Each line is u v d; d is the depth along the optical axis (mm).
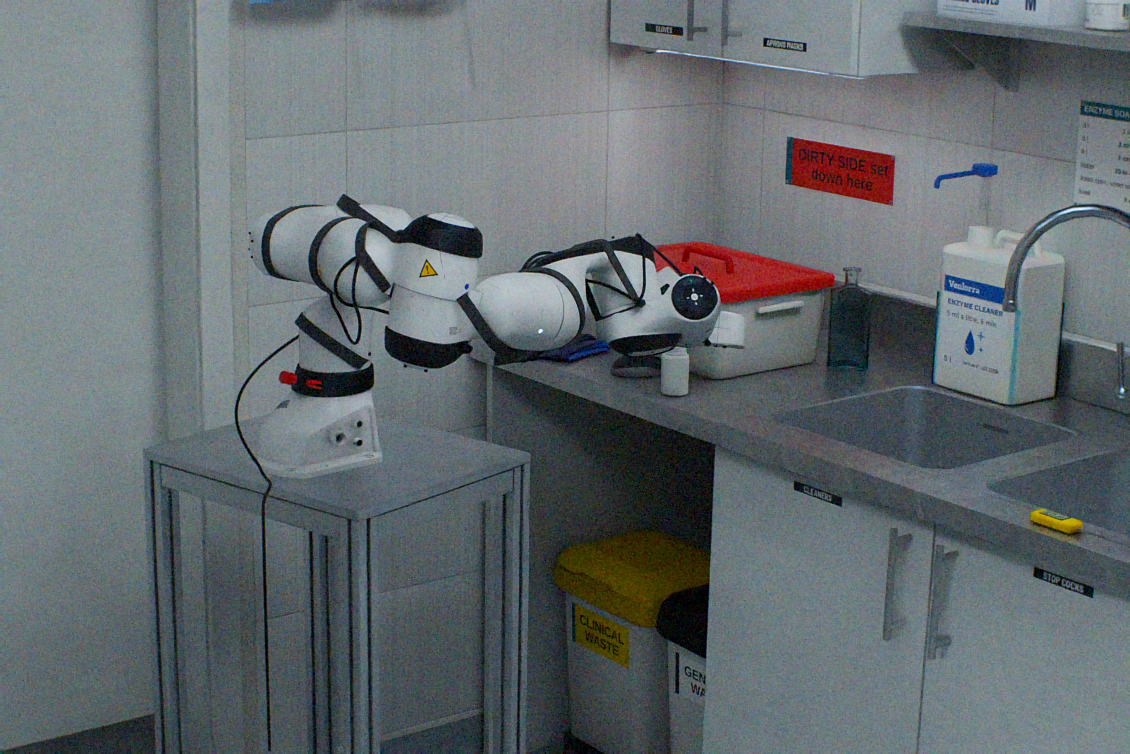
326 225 2915
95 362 3563
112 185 3511
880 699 3154
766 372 3643
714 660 3469
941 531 3001
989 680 2962
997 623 2935
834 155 3908
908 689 3101
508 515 3165
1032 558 2864
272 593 3728
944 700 3042
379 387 3778
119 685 3731
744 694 3417
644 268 3028
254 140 3505
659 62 4026
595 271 3032
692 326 3013
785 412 3394
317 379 3062
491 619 4014
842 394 3504
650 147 4058
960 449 3509
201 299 3493
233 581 3654
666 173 4099
